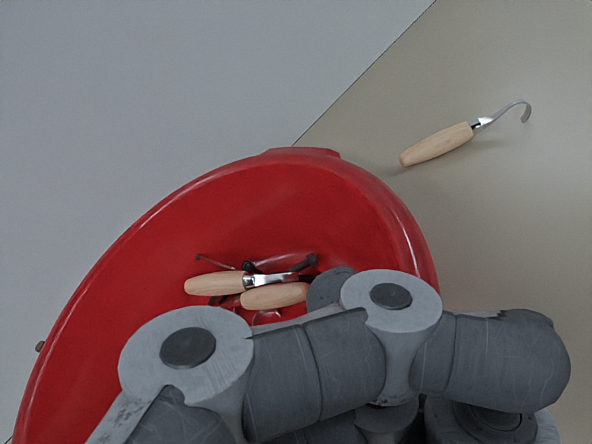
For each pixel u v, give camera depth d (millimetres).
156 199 530
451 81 547
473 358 68
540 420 79
